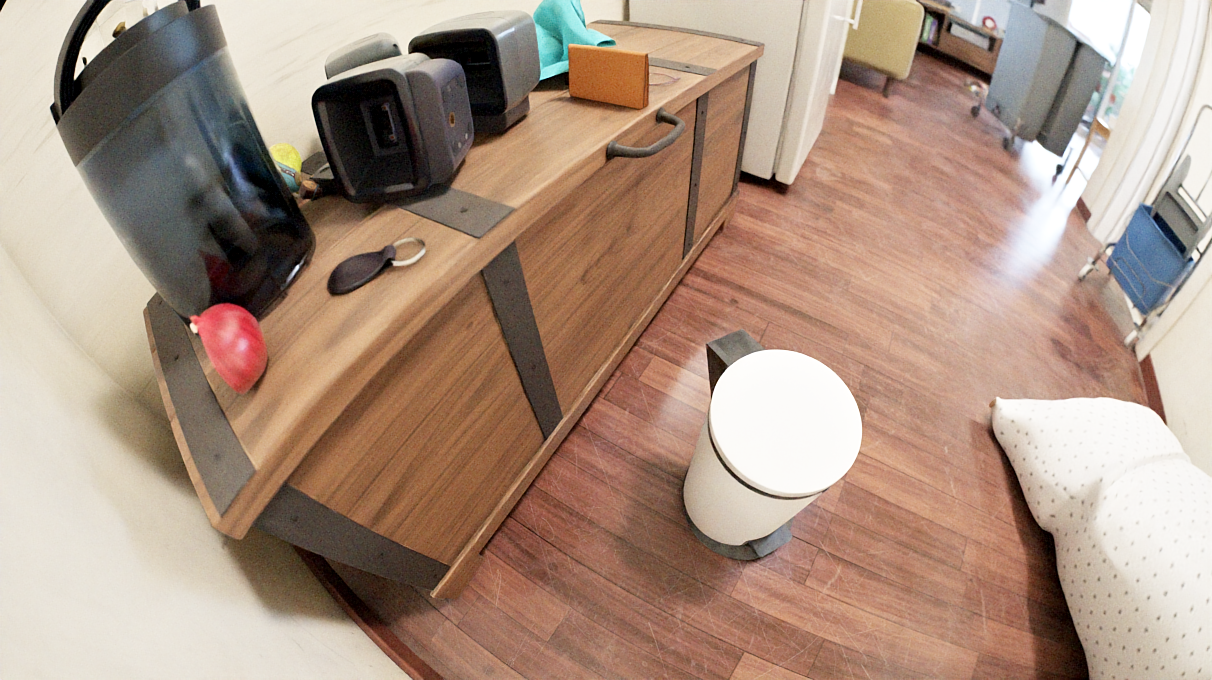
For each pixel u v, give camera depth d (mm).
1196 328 432
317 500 266
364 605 518
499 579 568
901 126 1545
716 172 800
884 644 472
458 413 401
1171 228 553
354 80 256
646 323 780
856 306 873
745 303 881
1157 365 626
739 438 405
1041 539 514
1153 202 653
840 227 1044
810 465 383
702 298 891
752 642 503
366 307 273
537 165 375
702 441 475
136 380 332
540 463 616
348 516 304
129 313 302
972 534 553
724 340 496
